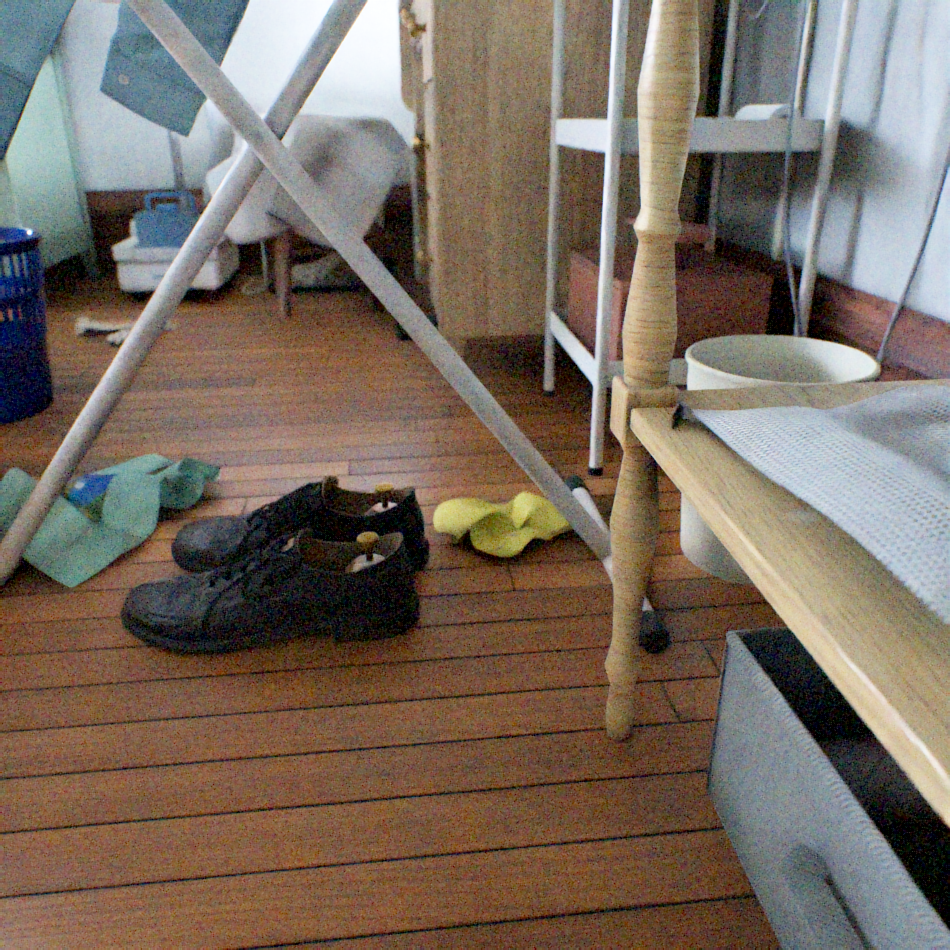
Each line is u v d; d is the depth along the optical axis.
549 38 1.355
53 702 0.743
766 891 0.540
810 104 1.174
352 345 1.875
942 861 0.495
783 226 1.259
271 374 1.672
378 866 0.578
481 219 1.458
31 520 0.880
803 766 0.488
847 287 1.091
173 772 0.663
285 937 0.529
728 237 1.477
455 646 0.816
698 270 1.197
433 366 1.715
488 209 1.453
